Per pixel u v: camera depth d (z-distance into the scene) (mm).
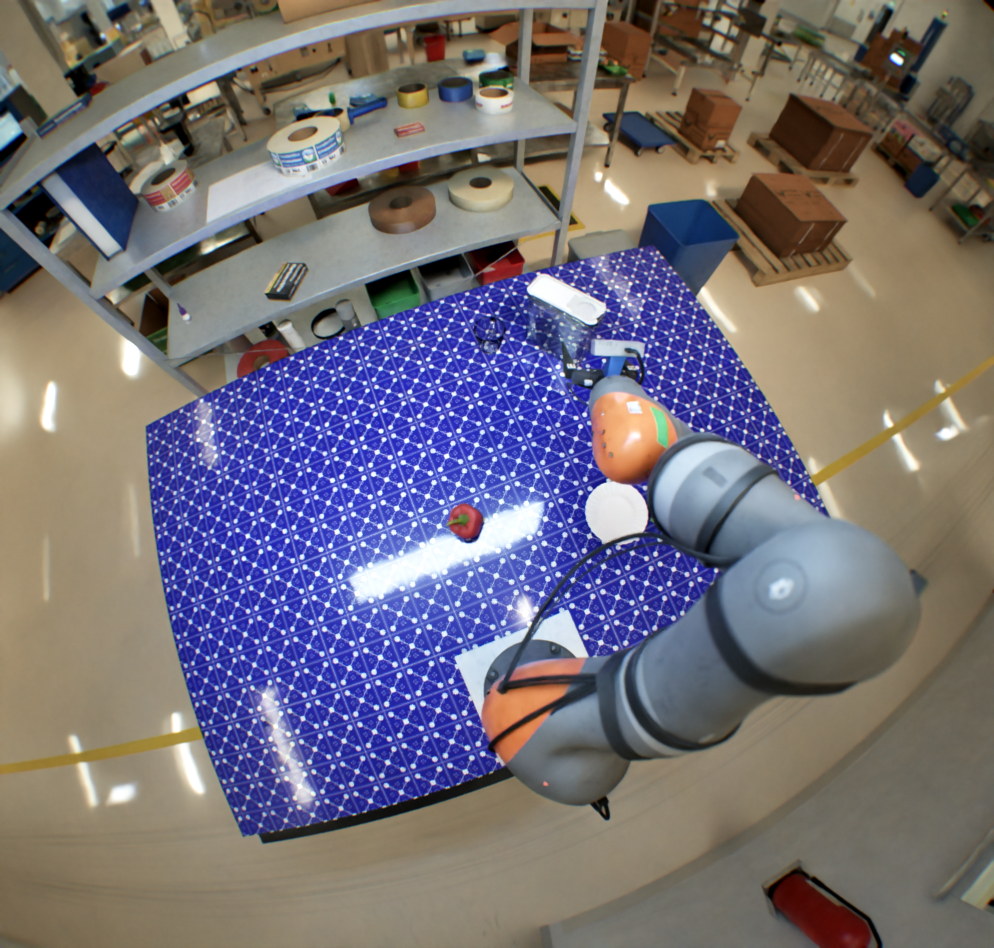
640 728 355
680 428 589
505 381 1117
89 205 626
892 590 197
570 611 940
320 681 892
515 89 956
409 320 1184
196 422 1097
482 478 1037
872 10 5392
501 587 959
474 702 868
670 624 926
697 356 1146
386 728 862
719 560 357
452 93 895
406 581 964
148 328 1932
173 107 3150
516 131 869
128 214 800
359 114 878
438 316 1186
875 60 4208
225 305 1169
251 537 995
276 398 1113
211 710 860
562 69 1938
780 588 232
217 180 848
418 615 941
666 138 2669
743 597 257
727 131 2485
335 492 1029
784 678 231
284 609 942
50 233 2448
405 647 919
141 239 792
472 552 983
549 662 520
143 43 2398
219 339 1135
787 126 2600
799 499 353
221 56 467
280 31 489
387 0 527
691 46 3360
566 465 1045
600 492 1005
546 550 983
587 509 990
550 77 1884
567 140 2466
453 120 887
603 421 593
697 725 309
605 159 2639
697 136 2577
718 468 384
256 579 963
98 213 663
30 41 964
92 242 705
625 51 2962
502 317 1183
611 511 1001
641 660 385
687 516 398
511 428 1076
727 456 390
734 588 270
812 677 223
